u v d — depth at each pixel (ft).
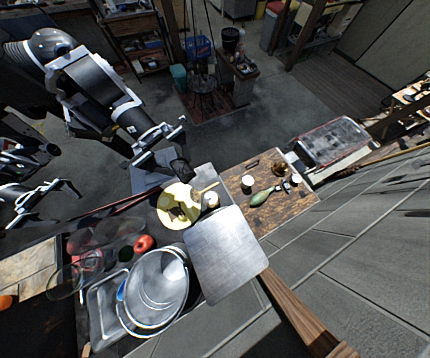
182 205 1.783
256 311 0.990
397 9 5.867
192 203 1.796
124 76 6.855
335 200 2.268
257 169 2.746
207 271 0.887
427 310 0.561
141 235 1.631
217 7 10.039
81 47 0.496
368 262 0.900
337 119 2.998
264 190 2.425
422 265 0.723
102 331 1.275
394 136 5.770
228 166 4.936
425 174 1.576
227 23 9.614
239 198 2.489
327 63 7.854
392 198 1.461
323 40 7.024
